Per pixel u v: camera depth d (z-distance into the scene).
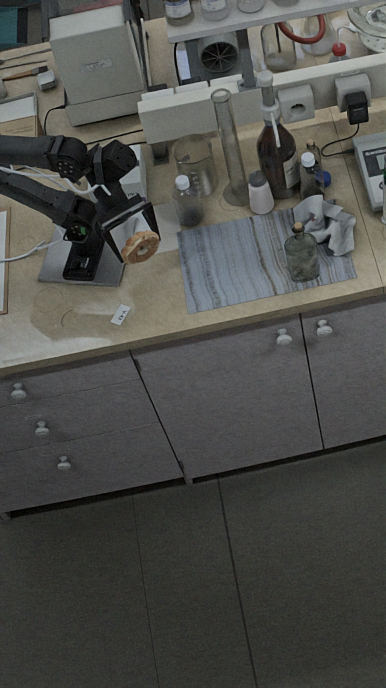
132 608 2.557
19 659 2.455
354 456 2.846
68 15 2.423
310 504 2.752
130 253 2.121
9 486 2.544
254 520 2.724
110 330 2.187
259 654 2.474
